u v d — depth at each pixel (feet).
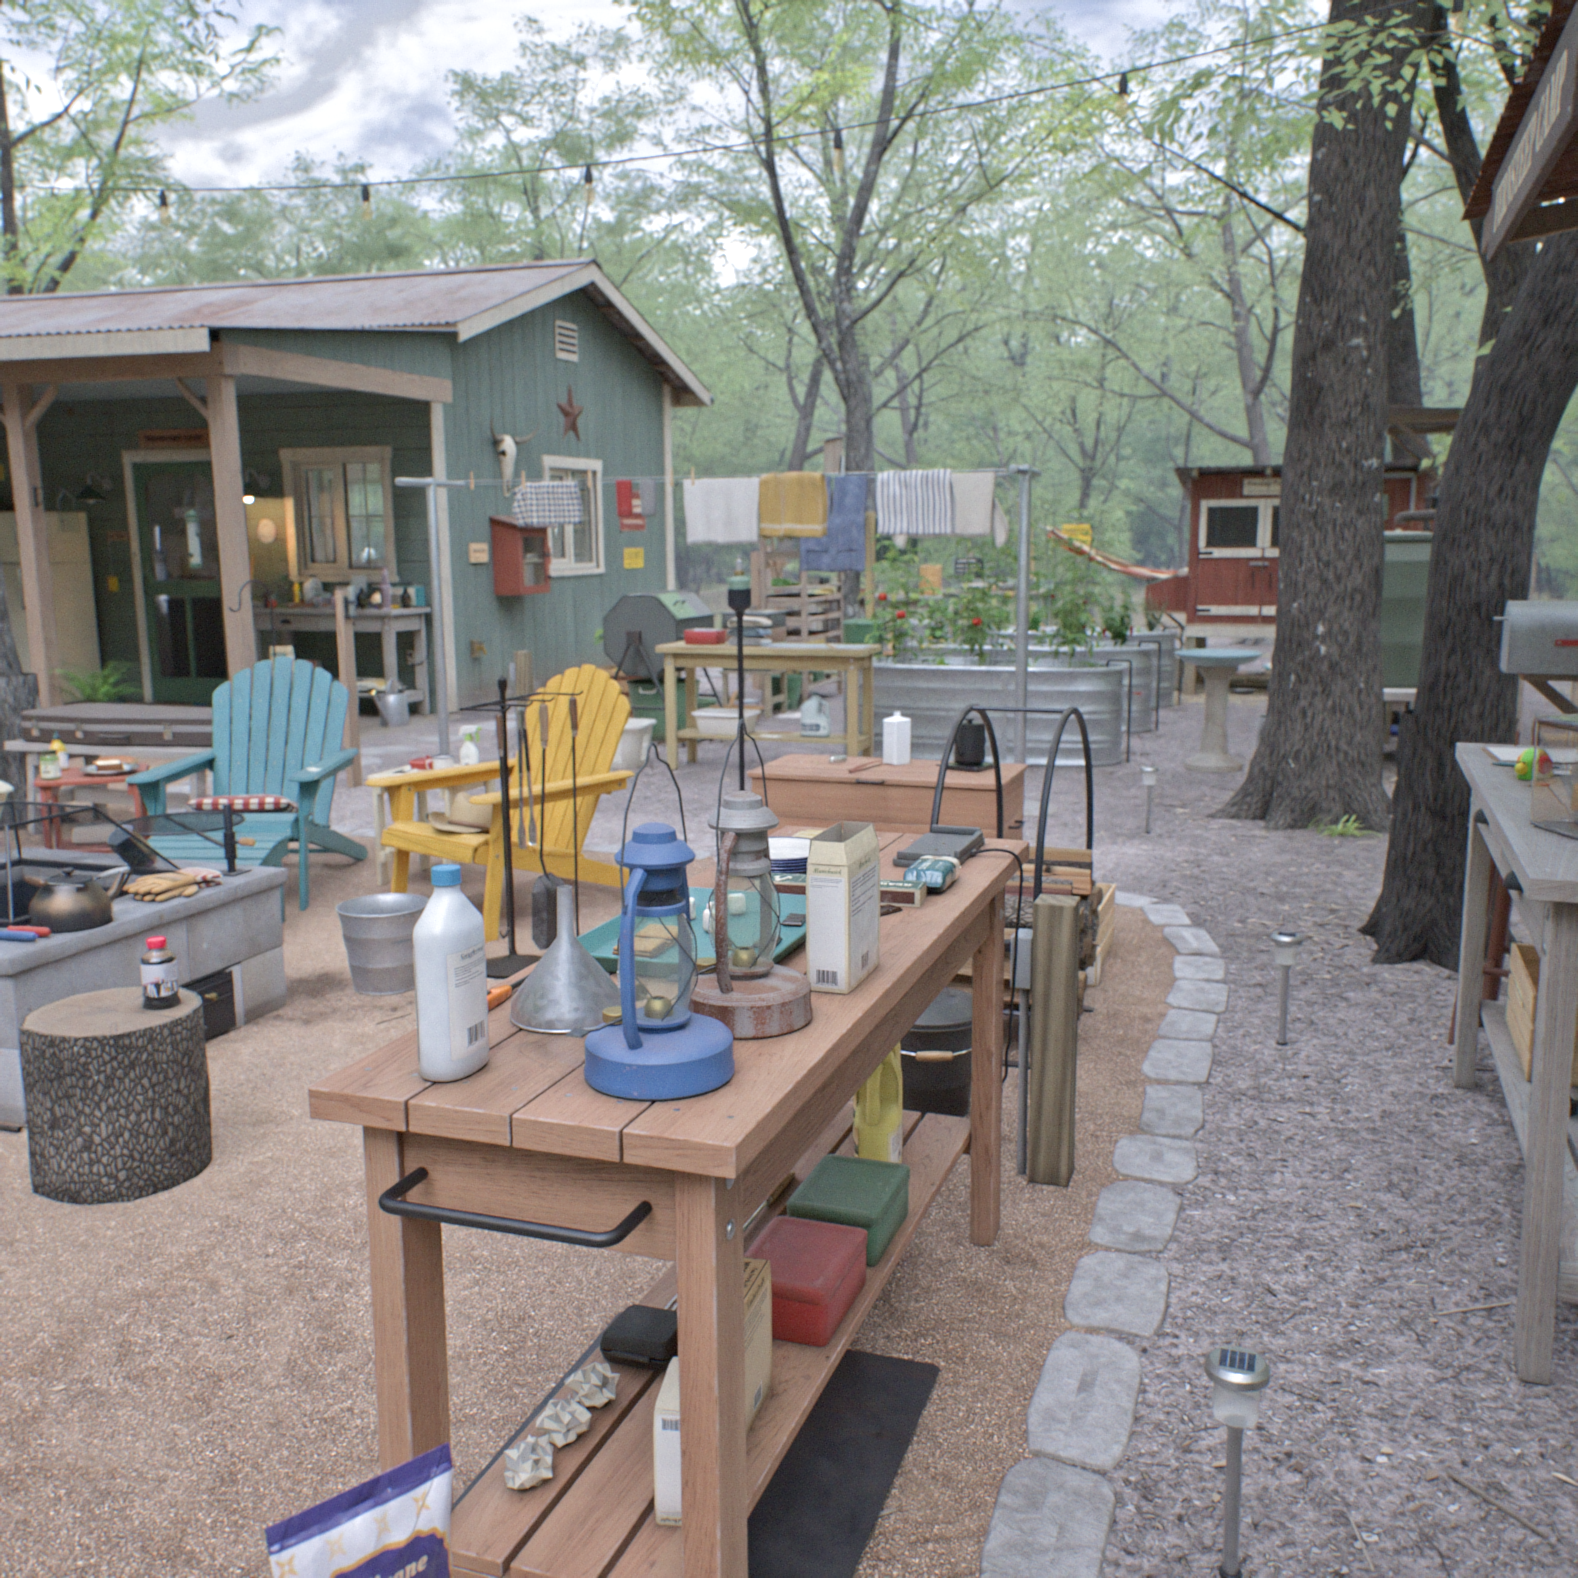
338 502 39.962
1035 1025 10.773
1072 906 10.539
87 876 12.963
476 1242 10.145
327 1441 7.974
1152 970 16.198
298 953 17.168
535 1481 6.257
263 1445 7.952
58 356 30.455
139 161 67.468
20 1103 12.257
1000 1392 8.345
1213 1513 7.345
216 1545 7.190
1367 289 22.443
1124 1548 7.098
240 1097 12.808
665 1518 6.047
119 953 13.124
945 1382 8.443
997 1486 7.541
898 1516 7.320
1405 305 44.213
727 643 30.223
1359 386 22.790
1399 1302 9.309
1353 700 23.648
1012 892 13.376
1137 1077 13.068
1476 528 15.774
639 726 30.048
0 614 24.207
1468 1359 8.687
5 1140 11.986
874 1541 7.144
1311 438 23.216
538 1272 9.726
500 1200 5.580
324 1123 12.218
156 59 70.203
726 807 6.107
